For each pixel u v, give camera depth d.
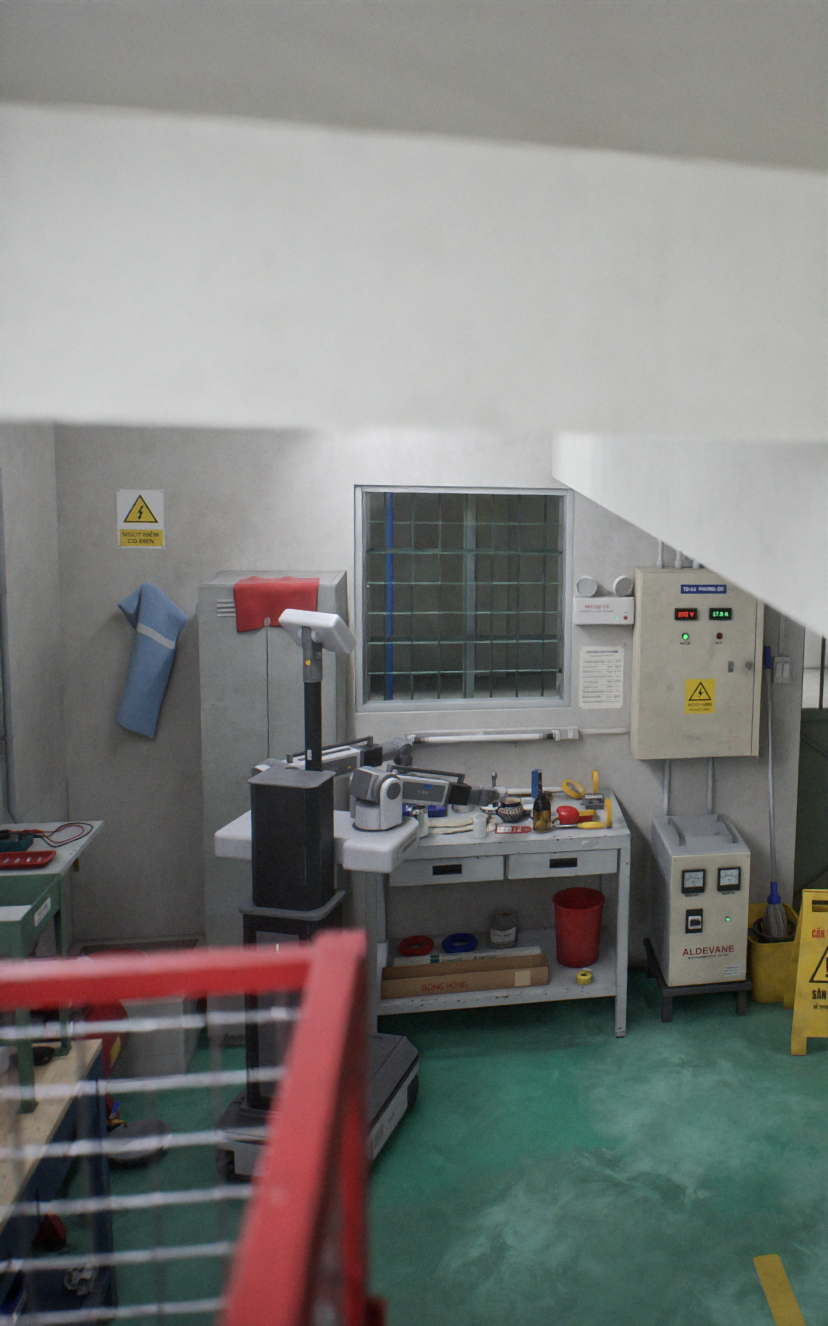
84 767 4.240
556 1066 4.067
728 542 1.566
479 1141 3.626
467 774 4.570
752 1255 3.155
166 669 4.182
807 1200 3.392
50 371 0.740
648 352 0.827
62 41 0.591
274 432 4.248
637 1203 3.357
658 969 4.505
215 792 3.972
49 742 4.049
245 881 4.031
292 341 0.772
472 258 0.792
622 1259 3.125
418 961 4.283
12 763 3.621
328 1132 0.644
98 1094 2.745
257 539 4.280
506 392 0.808
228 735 3.958
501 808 4.257
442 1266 3.075
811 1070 4.091
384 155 0.770
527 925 4.704
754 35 0.554
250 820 3.505
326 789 3.274
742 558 1.488
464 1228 3.227
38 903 2.517
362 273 0.776
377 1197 3.344
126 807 4.291
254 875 3.269
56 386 0.742
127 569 4.190
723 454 1.598
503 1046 4.187
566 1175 3.474
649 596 4.453
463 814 4.337
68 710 4.203
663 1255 3.146
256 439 4.236
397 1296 2.960
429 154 0.777
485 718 4.559
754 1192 3.422
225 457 4.219
